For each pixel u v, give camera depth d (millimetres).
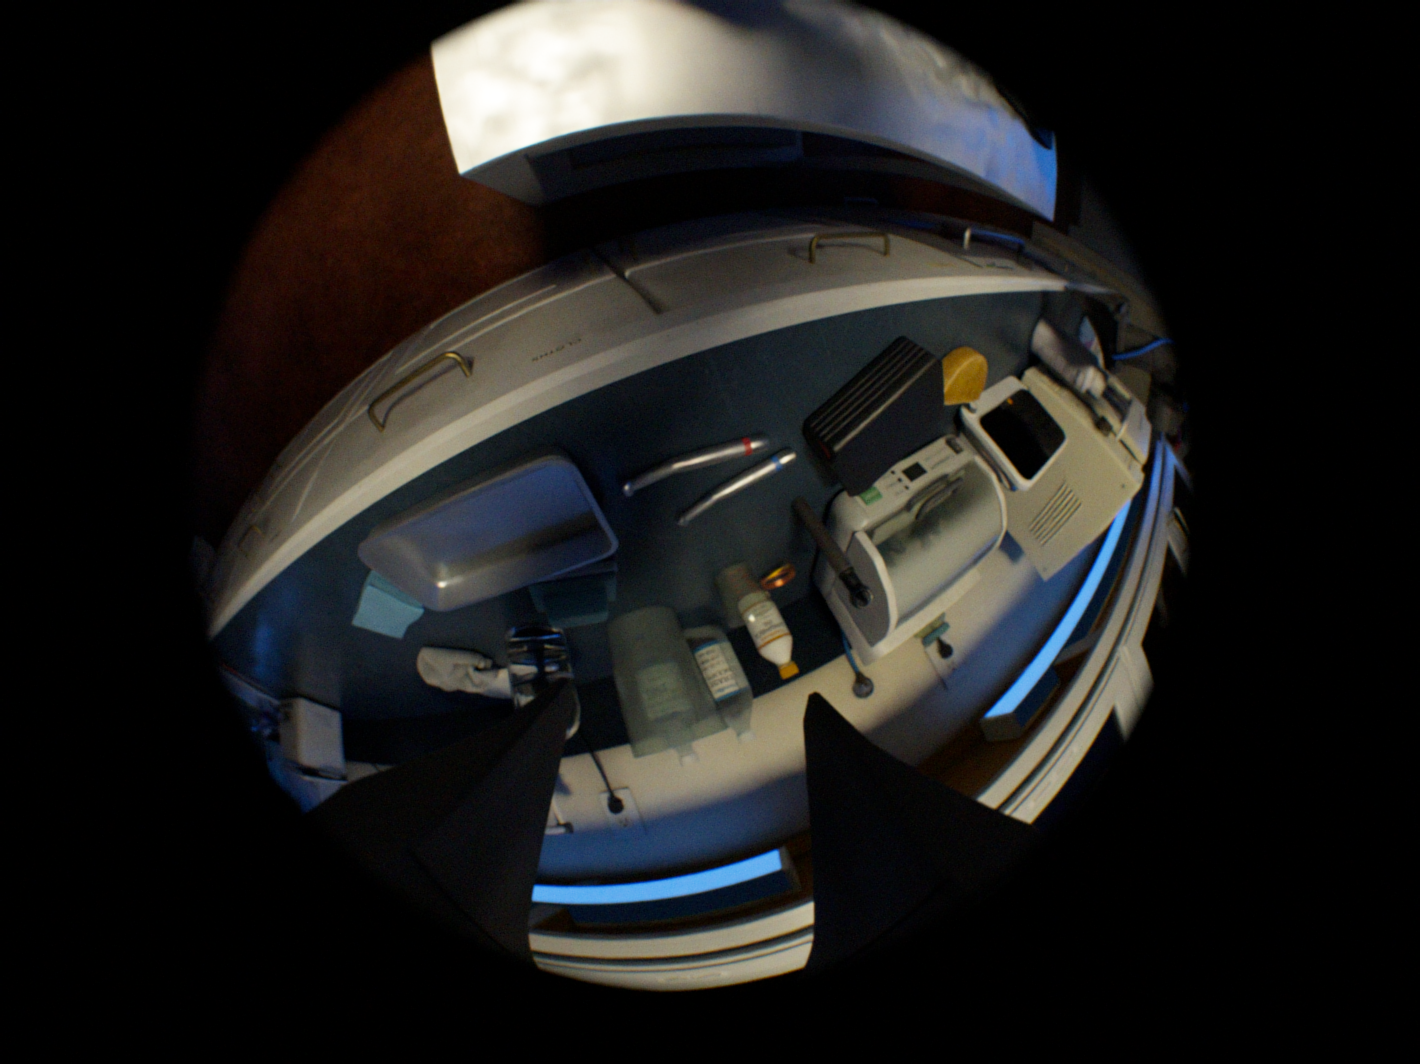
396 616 251
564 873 345
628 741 544
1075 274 414
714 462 269
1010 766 177
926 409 269
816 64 81
